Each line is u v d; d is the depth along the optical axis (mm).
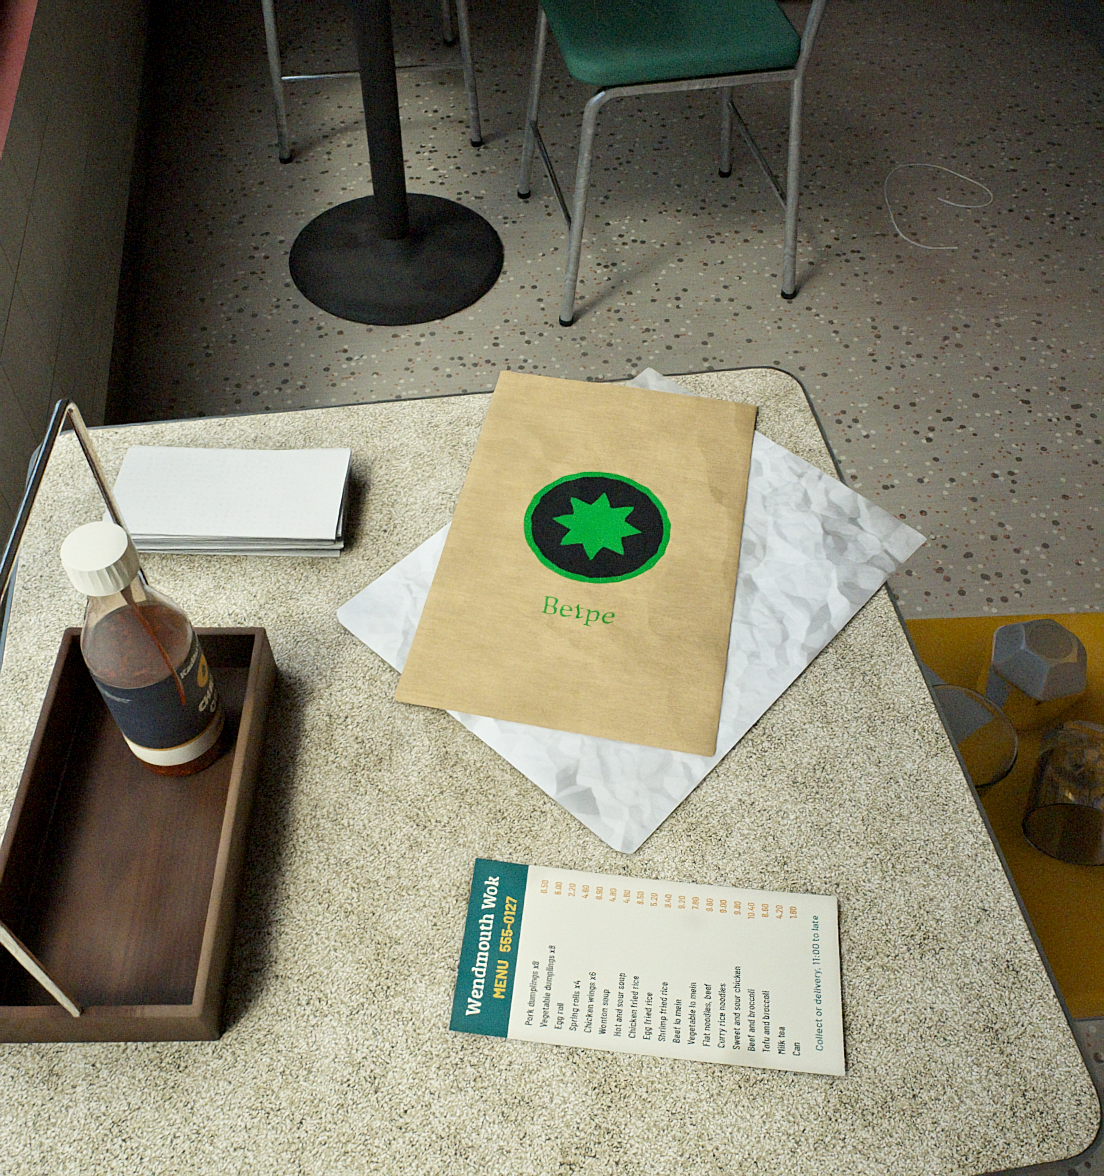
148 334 2071
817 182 2403
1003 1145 592
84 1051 611
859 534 841
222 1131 589
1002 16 2855
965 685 1073
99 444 883
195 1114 594
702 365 2050
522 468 872
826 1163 585
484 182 2379
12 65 1580
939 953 653
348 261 2170
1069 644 994
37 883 662
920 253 2262
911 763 728
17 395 1405
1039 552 1800
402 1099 600
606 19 1830
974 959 651
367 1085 604
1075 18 2822
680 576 812
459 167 2410
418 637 775
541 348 2069
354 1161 582
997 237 2299
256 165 2400
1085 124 2560
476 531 833
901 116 2565
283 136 2362
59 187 1694
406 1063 611
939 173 2432
